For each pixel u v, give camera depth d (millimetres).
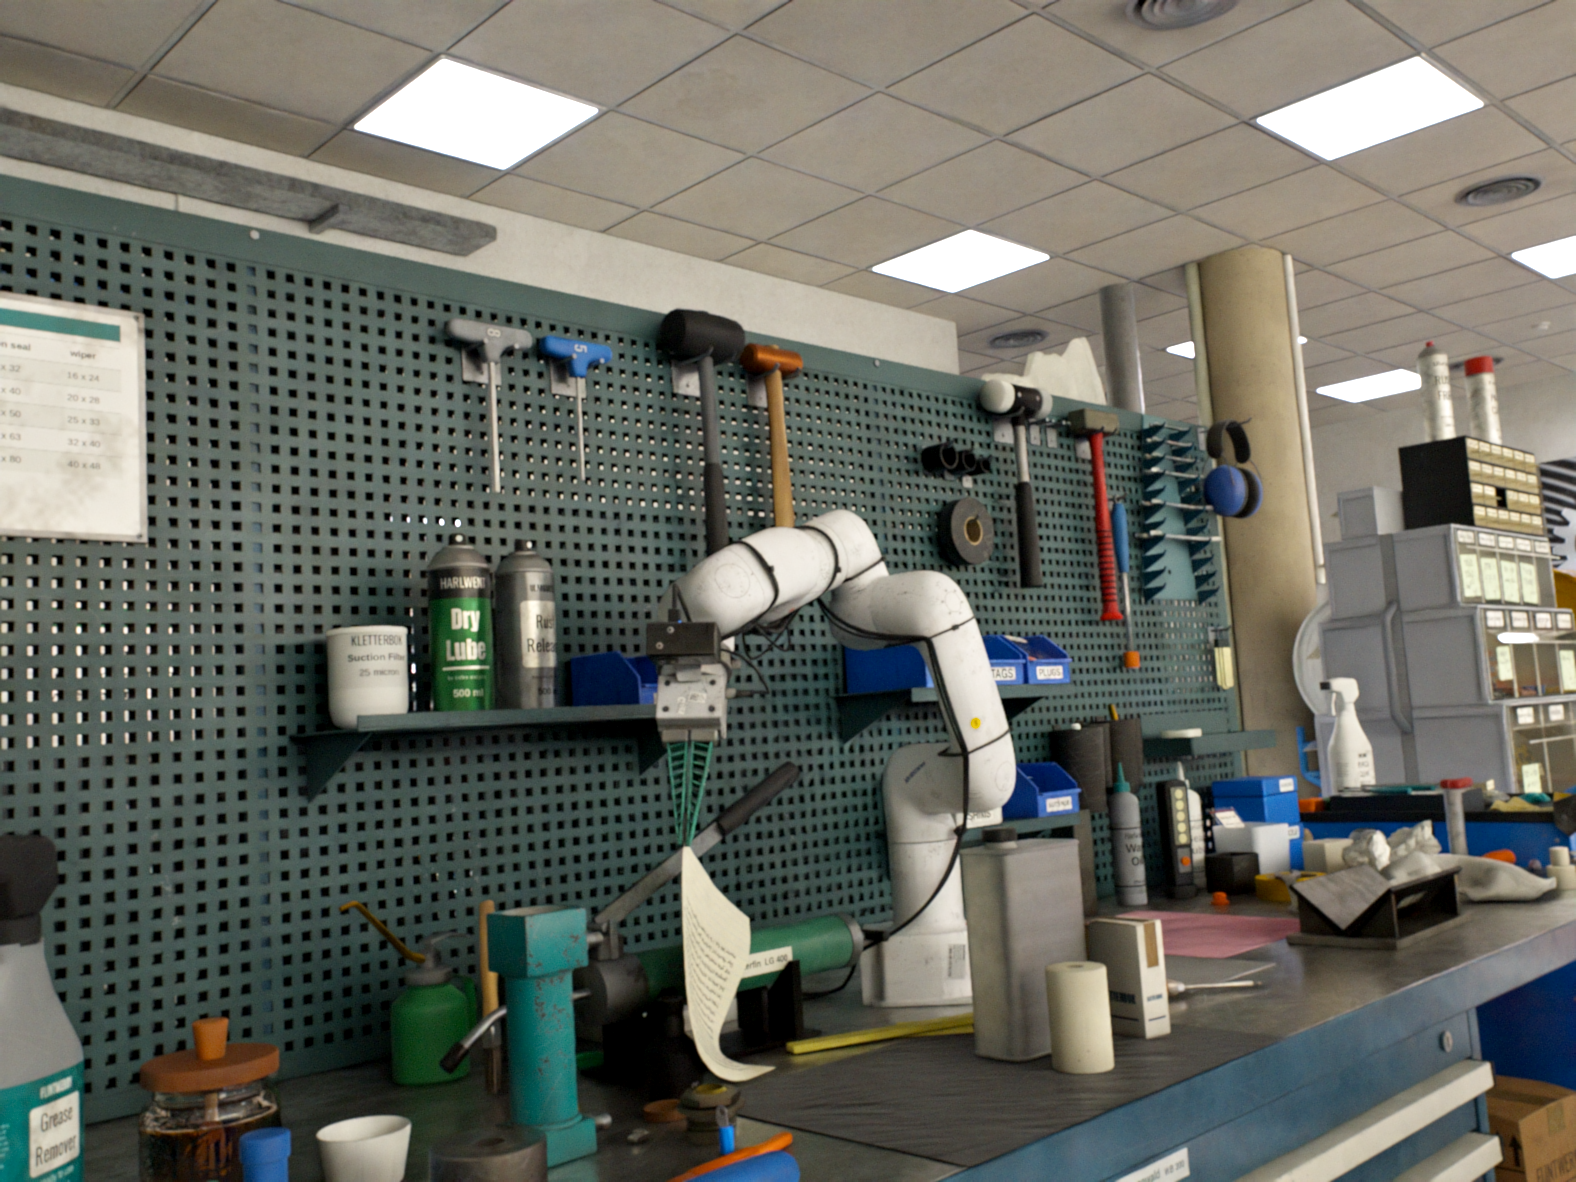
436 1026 1311
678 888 1721
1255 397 6071
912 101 4494
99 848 1270
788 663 1898
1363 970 1573
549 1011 1041
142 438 1336
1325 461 10145
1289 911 2024
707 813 1768
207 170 4169
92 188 4149
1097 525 2417
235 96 4178
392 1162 1000
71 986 1241
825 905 1891
